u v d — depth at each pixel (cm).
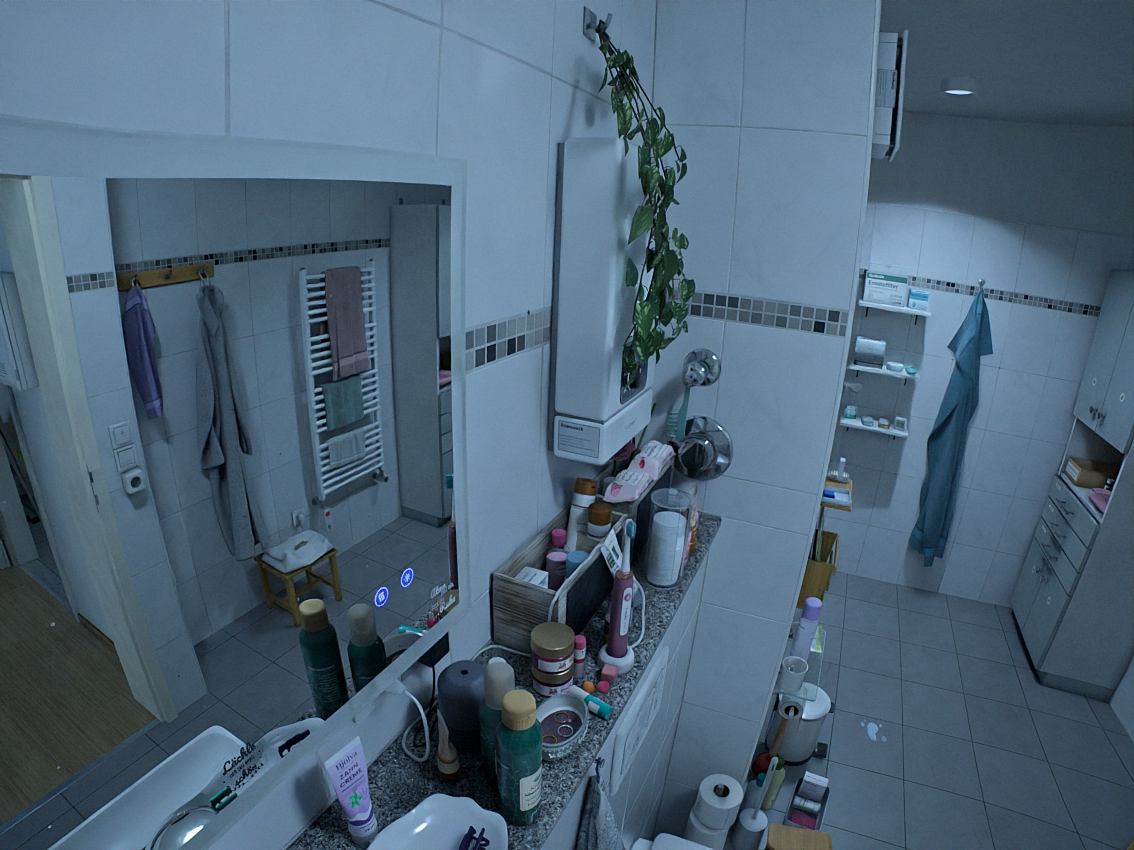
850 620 285.8
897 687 237.0
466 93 60.9
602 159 78.5
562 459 102.9
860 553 321.4
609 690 80.3
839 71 95.9
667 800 163.7
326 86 44.0
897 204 266.0
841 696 234.2
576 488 103.4
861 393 299.1
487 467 80.3
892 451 299.3
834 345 111.1
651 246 95.5
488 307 73.7
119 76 29.5
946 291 266.0
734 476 127.6
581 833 78.1
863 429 289.5
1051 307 244.3
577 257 84.2
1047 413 257.2
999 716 215.0
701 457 125.0
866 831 170.5
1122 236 222.5
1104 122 210.4
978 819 171.3
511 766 55.0
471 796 62.0
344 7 43.2
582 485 102.7
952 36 148.3
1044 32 135.9
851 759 200.9
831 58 95.7
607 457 93.4
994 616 282.0
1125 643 210.0
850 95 96.4
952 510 284.2
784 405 118.8
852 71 94.9
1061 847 161.4
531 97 72.8
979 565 291.5
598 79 89.2
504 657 86.0
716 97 107.1
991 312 258.3
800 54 97.9
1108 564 206.1
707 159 111.6
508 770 55.3
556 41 75.3
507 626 86.9
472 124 63.1
